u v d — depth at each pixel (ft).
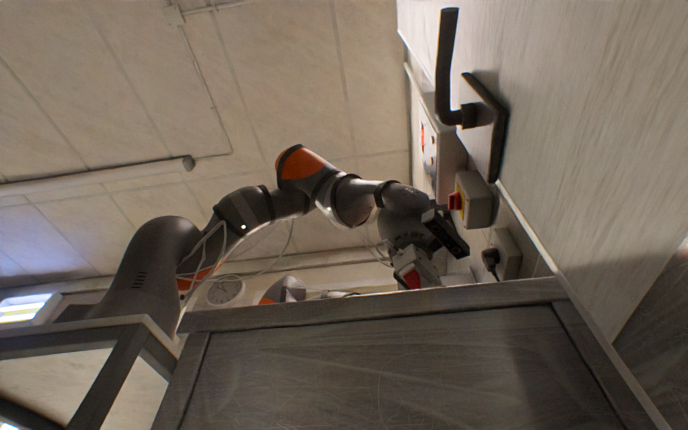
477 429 1.150
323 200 2.911
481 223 2.636
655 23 0.672
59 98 6.378
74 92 6.299
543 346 1.323
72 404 2.268
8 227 8.531
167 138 6.881
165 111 6.508
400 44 5.687
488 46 1.487
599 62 0.827
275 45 5.723
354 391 1.315
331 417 1.257
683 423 0.732
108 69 6.020
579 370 1.238
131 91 6.266
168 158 7.143
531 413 1.160
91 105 6.453
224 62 5.912
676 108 0.648
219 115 6.548
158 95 6.307
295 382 1.383
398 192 2.450
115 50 5.815
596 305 0.958
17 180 7.605
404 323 1.504
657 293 0.739
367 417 1.236
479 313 1.478
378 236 8.595
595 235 0.921
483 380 1.265
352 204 2.736
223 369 1.484
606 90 0.814
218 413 1.341
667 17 0.648
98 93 6.301
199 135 6.830
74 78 6.134
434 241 2.163
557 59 0.992
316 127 6.689
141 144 6.977
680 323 0.697
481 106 1.523
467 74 1.744
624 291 0.842
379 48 5.732
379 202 2.535
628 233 0.802
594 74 0.848
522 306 1.471
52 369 1.950
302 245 8.838
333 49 5.752
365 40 5.655
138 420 2.460
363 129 6.704
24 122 6.705
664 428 0.785
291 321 1.586
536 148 1.178
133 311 2.262
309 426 1.247
